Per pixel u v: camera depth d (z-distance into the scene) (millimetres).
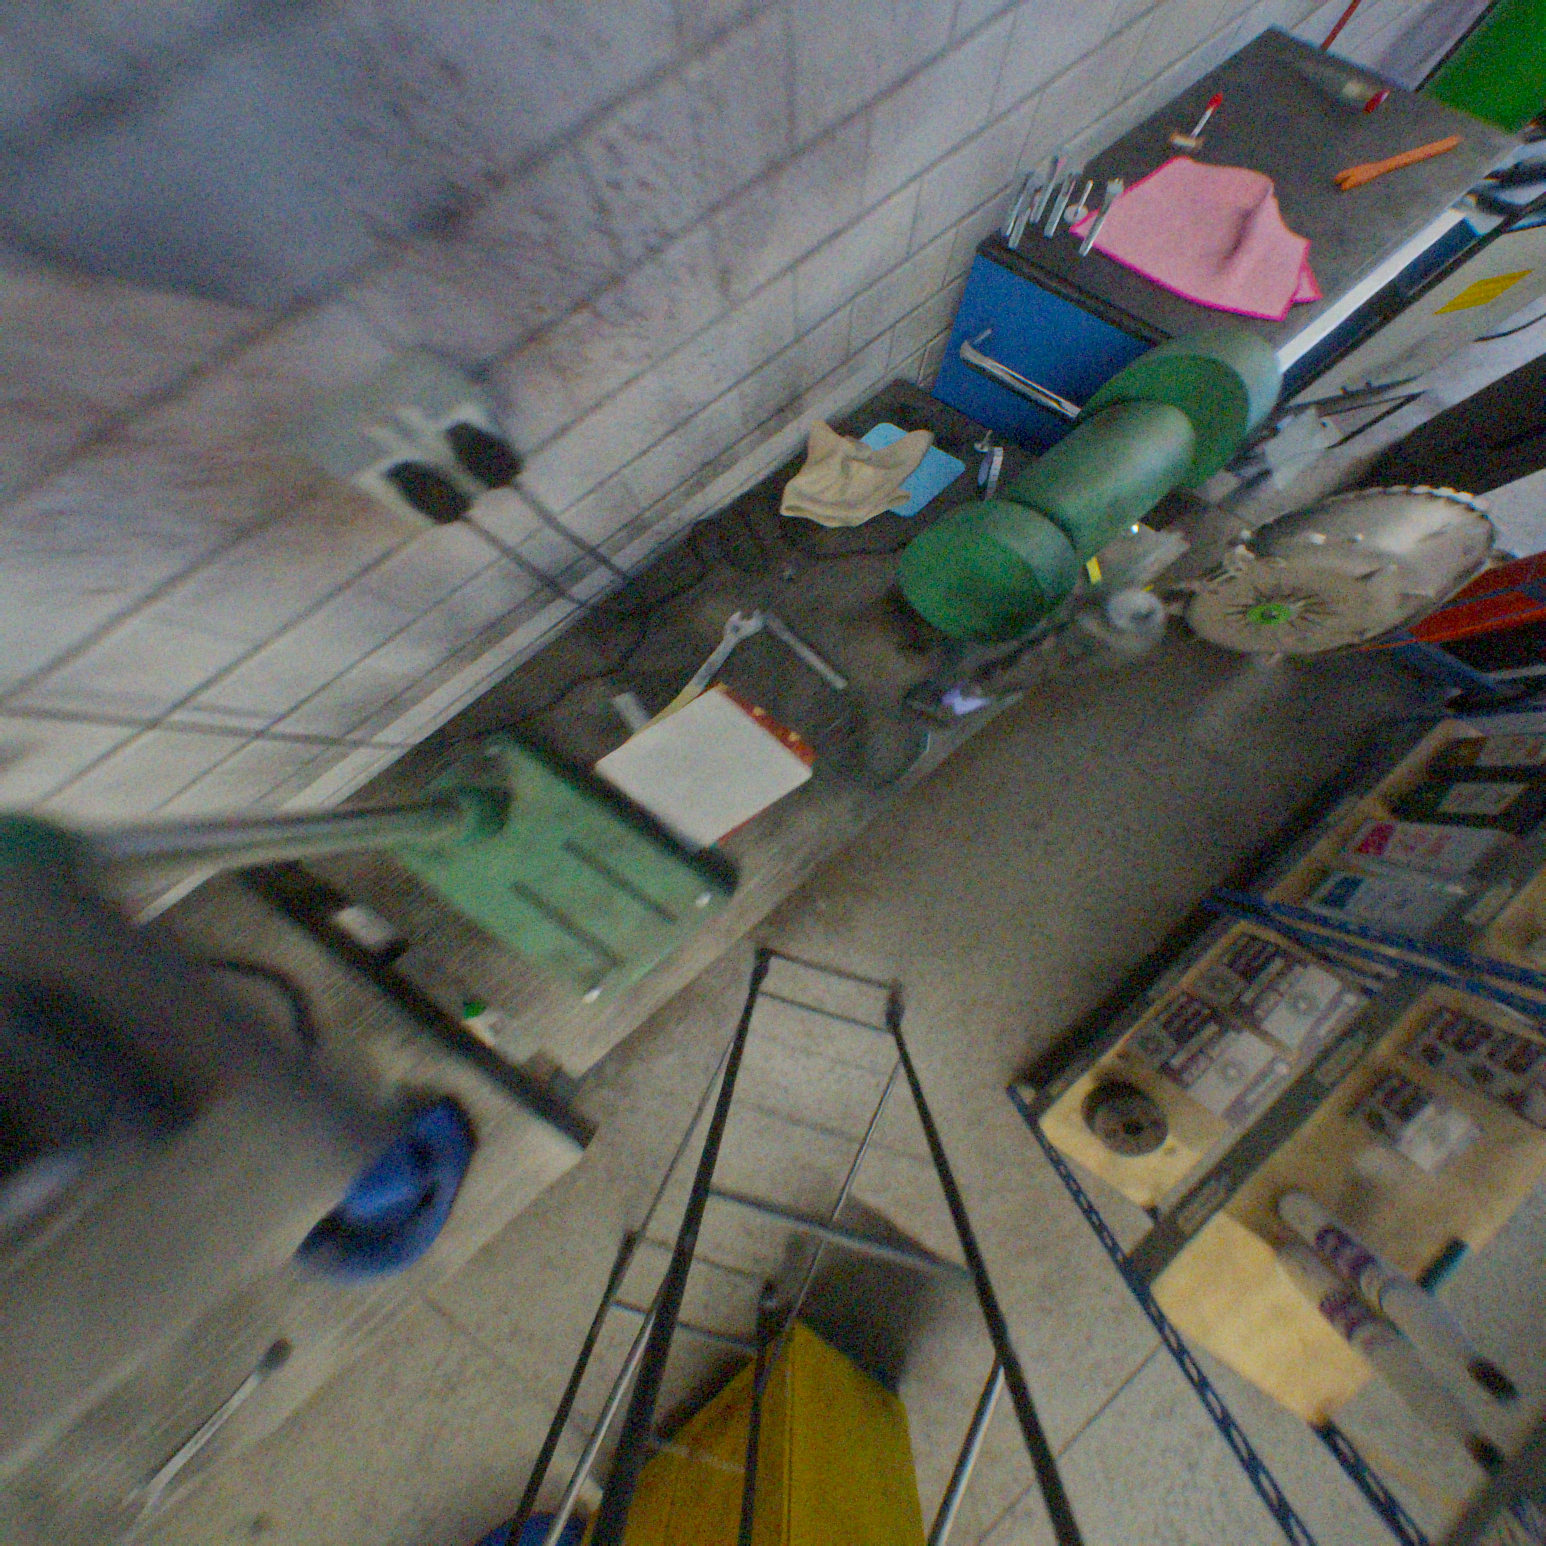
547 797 535
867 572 615
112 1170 128
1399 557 957
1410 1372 614
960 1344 1204
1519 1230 1234
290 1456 1177
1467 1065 756
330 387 287
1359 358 1070
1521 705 1271
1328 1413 747
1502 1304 1210
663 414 468
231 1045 148
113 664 325
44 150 179
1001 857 1378
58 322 209
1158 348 390
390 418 295
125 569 290
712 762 576
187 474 275
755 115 322
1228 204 518
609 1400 522
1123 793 1402
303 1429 1185
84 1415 453
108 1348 134
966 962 1336
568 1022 538
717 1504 939
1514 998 751
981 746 1425
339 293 259
